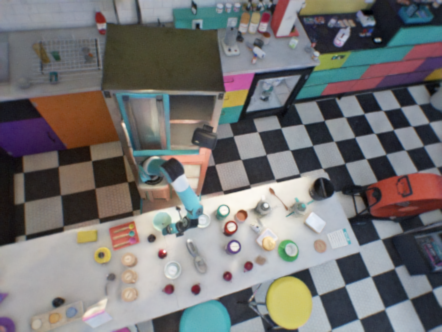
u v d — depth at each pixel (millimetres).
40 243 1551
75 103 2129
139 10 1934
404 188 2398
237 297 2462
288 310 1866
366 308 2605
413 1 2724
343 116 3485
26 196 2508
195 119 1426
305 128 3315
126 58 1220
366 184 3144
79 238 1572
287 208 1861
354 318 2552
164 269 1579
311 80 2945
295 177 3031
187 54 1285
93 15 2145
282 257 1724
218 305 1814
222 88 1242
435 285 2805
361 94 3686
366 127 3475
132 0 2122
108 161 2761
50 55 2047
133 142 1550
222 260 1672
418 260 2666
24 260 1506
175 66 1246
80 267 1536
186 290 1576
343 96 3619
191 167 2166
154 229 1679
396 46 3057
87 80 2014
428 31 2725
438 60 3307
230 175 2915
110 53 1217
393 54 2925
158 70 1222
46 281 1484
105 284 1520
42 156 2674
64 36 2135
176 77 1223
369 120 3529
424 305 2706
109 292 1511
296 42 2429
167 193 2351
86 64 2066
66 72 2012
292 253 1731
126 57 1222
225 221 1769
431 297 2749
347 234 1719
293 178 3022
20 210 2454
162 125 1367
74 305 1459
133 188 2694
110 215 2561
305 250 1779
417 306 2691
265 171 3001
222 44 2344
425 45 2936
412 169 3334
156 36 1298
